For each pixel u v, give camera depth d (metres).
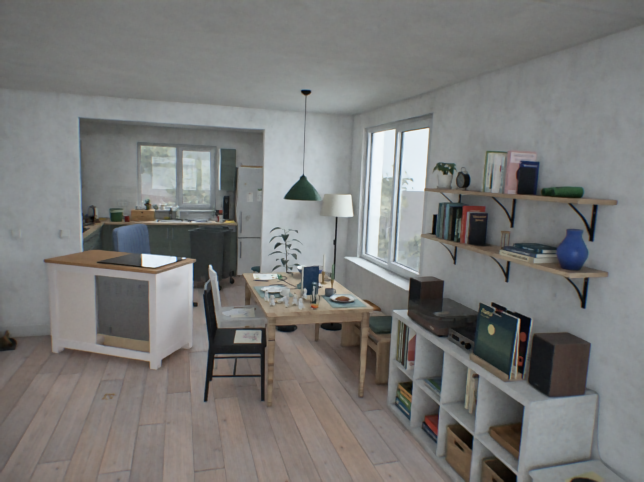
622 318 2.142
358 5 1.949
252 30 2.347
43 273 4.783
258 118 5.170
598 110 2.262
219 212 7.743
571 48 2.418
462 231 3.038
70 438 3.044
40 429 3.134
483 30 2.208
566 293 2.452
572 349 2.176
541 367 2.230
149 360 4.145
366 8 1.980
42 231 4.726
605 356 2.228
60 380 3.860
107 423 3.239
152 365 4.142
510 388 2.272
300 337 5.102
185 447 2.994
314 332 5.282
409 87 3.651
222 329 3.902
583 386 2.219
